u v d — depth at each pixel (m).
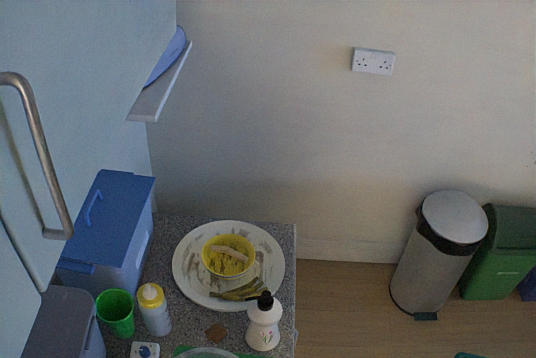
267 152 1.803
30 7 0.291
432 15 1.366
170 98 1.647
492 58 1.449
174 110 1.683
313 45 1.480
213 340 0.881
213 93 1.627
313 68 1.541
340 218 2.039
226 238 1.039
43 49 0.325
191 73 1.573
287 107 1.656
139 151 1.688
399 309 2.008
